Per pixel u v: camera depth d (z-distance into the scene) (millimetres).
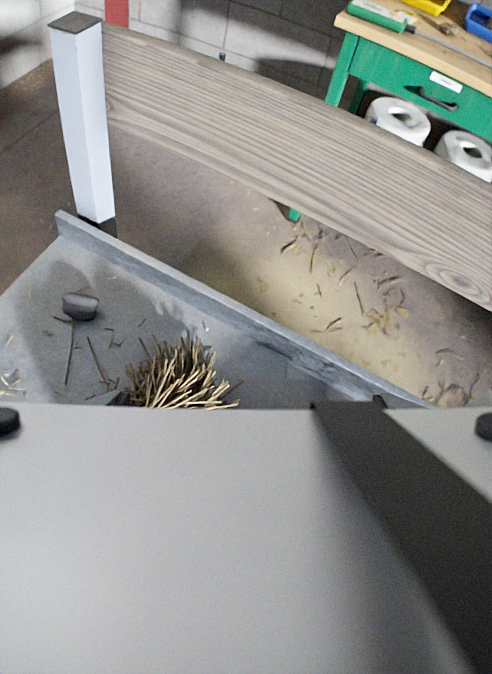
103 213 650
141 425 56
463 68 1096
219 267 1695
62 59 444
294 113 422
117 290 641
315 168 459
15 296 612
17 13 1907
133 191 1835
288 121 432
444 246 452
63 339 591
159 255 1685
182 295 634
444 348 1656
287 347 605
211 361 591
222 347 619
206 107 464
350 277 1762
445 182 399
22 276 630
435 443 50
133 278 655
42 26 2104
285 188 498
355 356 1583
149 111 502
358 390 601
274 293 1670
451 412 58
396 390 571
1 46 1943
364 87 1845
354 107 1938
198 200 1857
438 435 52
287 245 1799
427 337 1670
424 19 1247
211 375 571
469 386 1586
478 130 1227
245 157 491
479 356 1661
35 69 2226
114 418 58
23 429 53
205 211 1830
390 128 1544
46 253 656
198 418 58
